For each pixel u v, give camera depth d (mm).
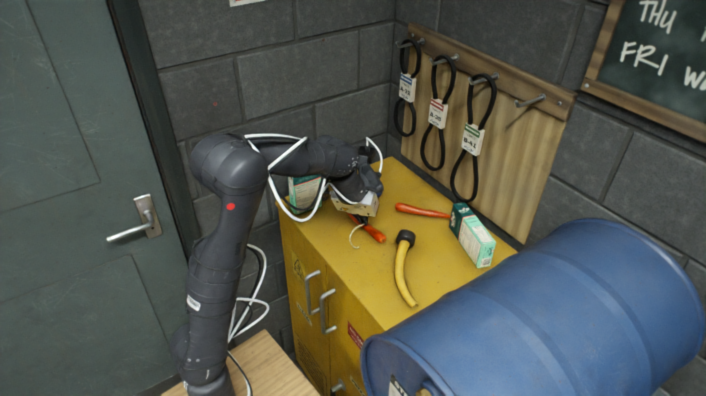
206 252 753
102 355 1479
